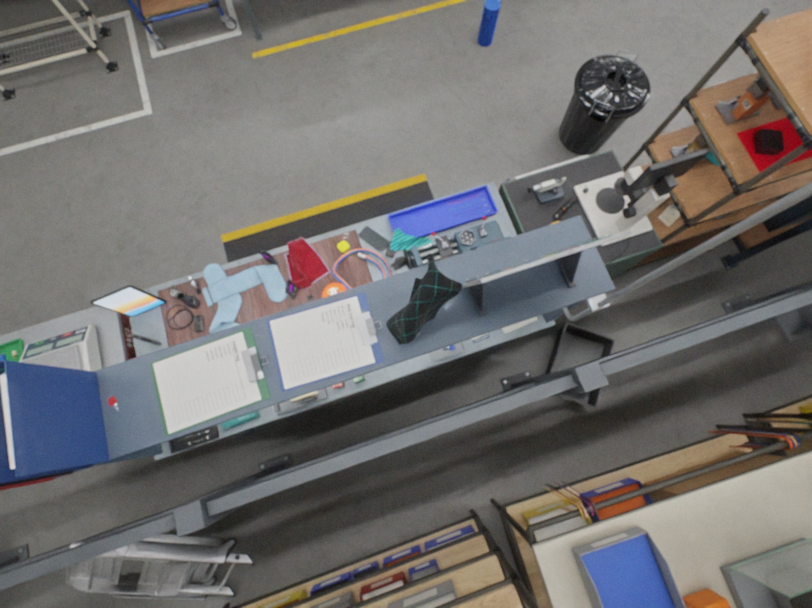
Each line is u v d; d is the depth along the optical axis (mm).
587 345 2694
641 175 1545
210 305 1860
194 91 3213
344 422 2609
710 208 1832
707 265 2855
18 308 2795
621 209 1947
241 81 3235
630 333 2741
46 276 2850
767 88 1570
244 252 2877
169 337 1830
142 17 3067
